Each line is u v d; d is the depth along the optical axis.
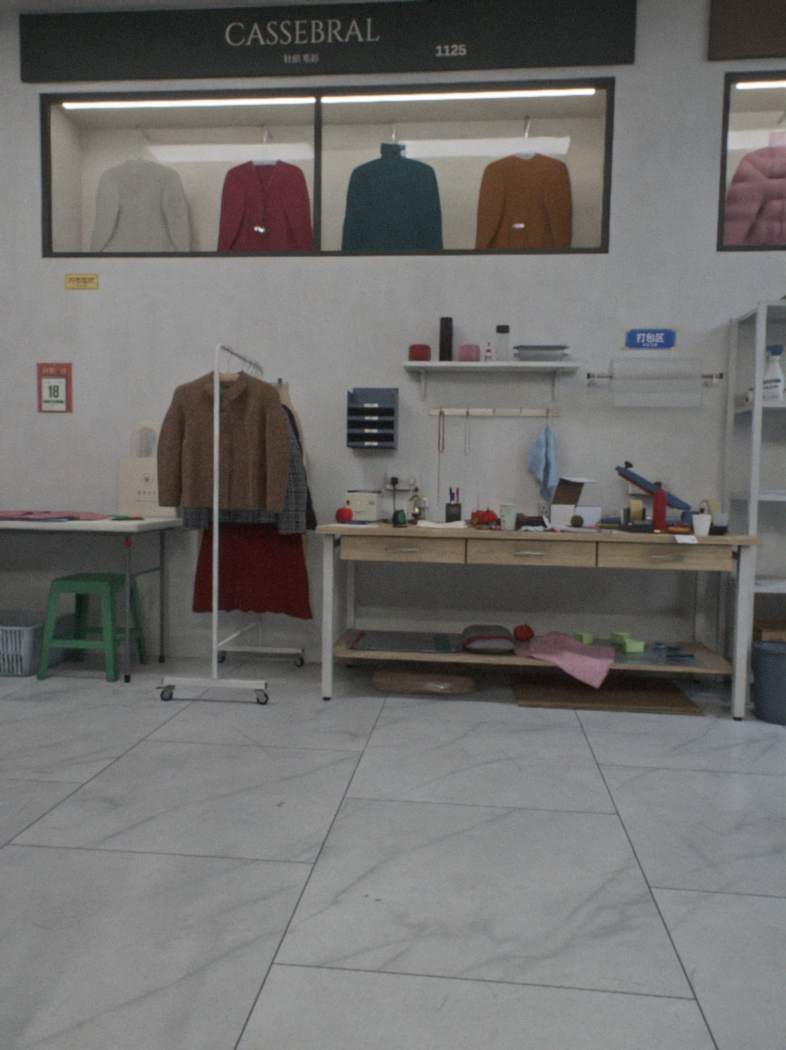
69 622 3.974
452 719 3.122
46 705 3.218
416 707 3.278
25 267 4.098
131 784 2.410
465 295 3.880
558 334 3.845
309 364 3.975
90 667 3.864
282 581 3.744
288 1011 1.401
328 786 2.418
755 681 3.224
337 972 1.512
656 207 3.771
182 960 1.542
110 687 3.505
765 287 3.739
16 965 1.522
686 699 3.426
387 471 3.962
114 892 1.788
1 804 2.253
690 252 3.765
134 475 3.939
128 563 3.565
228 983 1.475
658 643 3.629
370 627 4.010
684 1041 1.349
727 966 1.560
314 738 2.862
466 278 3.876
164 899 1.761
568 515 3.611
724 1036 1.364
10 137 4.071
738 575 3.159
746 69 3.701
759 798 2.399
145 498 3.938
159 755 2.662
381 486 3.969
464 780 2.488
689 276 3.771
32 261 4.093
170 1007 1.408
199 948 1.582
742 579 3.147
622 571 3.870
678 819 2.234
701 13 3.709
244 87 3.939
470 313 3.882
